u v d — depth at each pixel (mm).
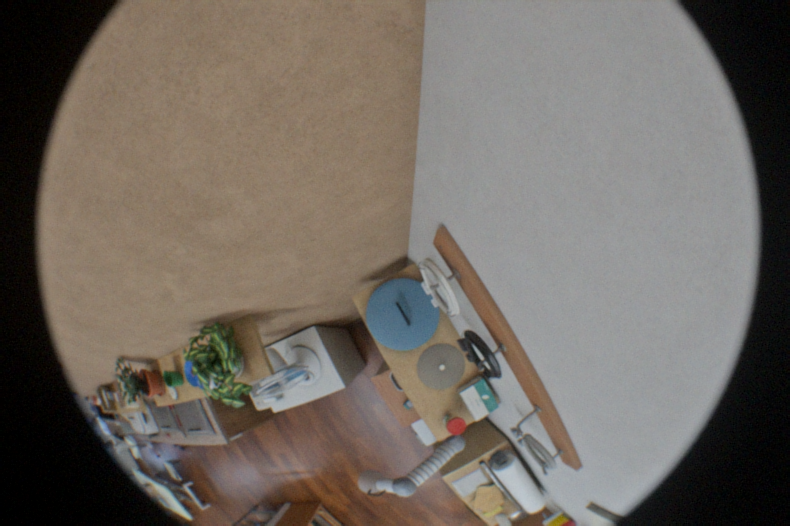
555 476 312
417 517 878
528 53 111
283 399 892
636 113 65
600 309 147
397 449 1292
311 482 1067
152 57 59
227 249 314
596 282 146
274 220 331
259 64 141
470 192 289
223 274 357
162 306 294
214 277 346
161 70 76
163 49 63
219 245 295
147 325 292
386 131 304
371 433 1361
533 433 406
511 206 225
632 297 108
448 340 704
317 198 348
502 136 188
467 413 589
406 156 376
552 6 67
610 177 104
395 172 400
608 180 107
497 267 309
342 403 1475
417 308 718
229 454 1060
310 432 1334
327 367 984
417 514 902
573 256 166
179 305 333
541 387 287
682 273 59
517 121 162
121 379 204
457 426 514
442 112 253
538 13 80
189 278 300
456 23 146
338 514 870
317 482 1075
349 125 263
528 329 288
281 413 1323
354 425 1390
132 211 140
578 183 134
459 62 178
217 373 421
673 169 54
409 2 148
